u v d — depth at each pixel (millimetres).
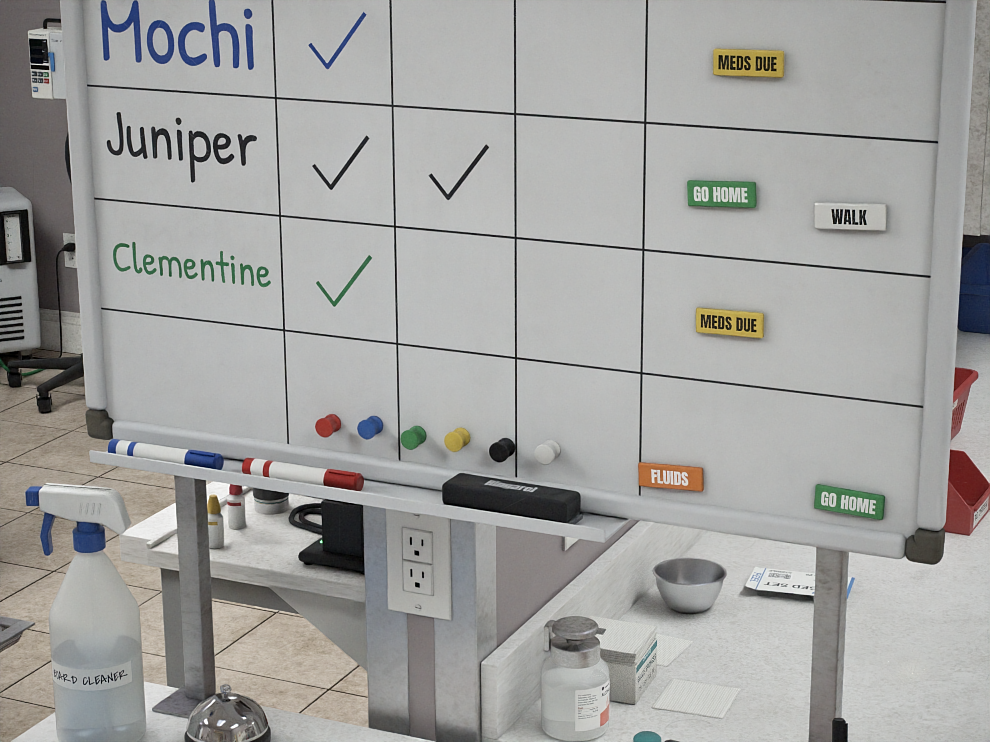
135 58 1923
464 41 1775
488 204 1806
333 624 2146
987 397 3125
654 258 1752
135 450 1982
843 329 1697
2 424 6066
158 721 2070
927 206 1640
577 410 1821
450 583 1991
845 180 1663
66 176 6644
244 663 4419
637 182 1740
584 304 1791
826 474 1736
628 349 1785
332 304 1900
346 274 1886
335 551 2118
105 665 1974
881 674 2167
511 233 1803
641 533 2350
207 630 2094
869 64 1630
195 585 2071
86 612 1963
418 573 2000
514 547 2061
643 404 1792
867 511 1722
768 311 1720
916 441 1695
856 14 1624
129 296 1997
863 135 1647
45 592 4812
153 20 1903
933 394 1669
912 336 1673
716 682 2151
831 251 1684
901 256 1660
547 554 2145
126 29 1918
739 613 2327
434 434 1891
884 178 1649
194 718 1997
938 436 1676
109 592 1973
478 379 1856
